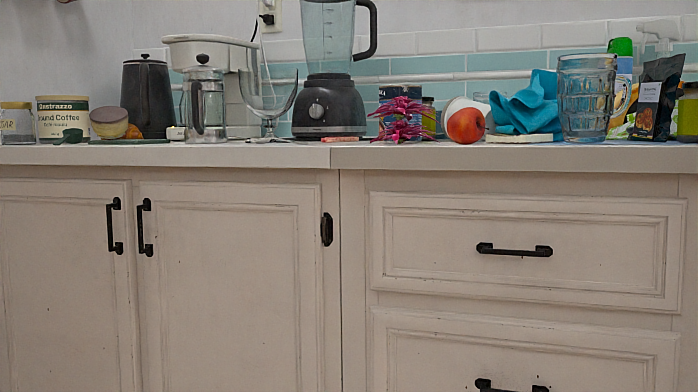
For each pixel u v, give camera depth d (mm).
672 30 1384
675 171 901
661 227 938
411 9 1639
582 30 1496
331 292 1154
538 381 1032
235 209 1185
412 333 1090
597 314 1001
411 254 1082
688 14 1426
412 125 1152
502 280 1027
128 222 1274
